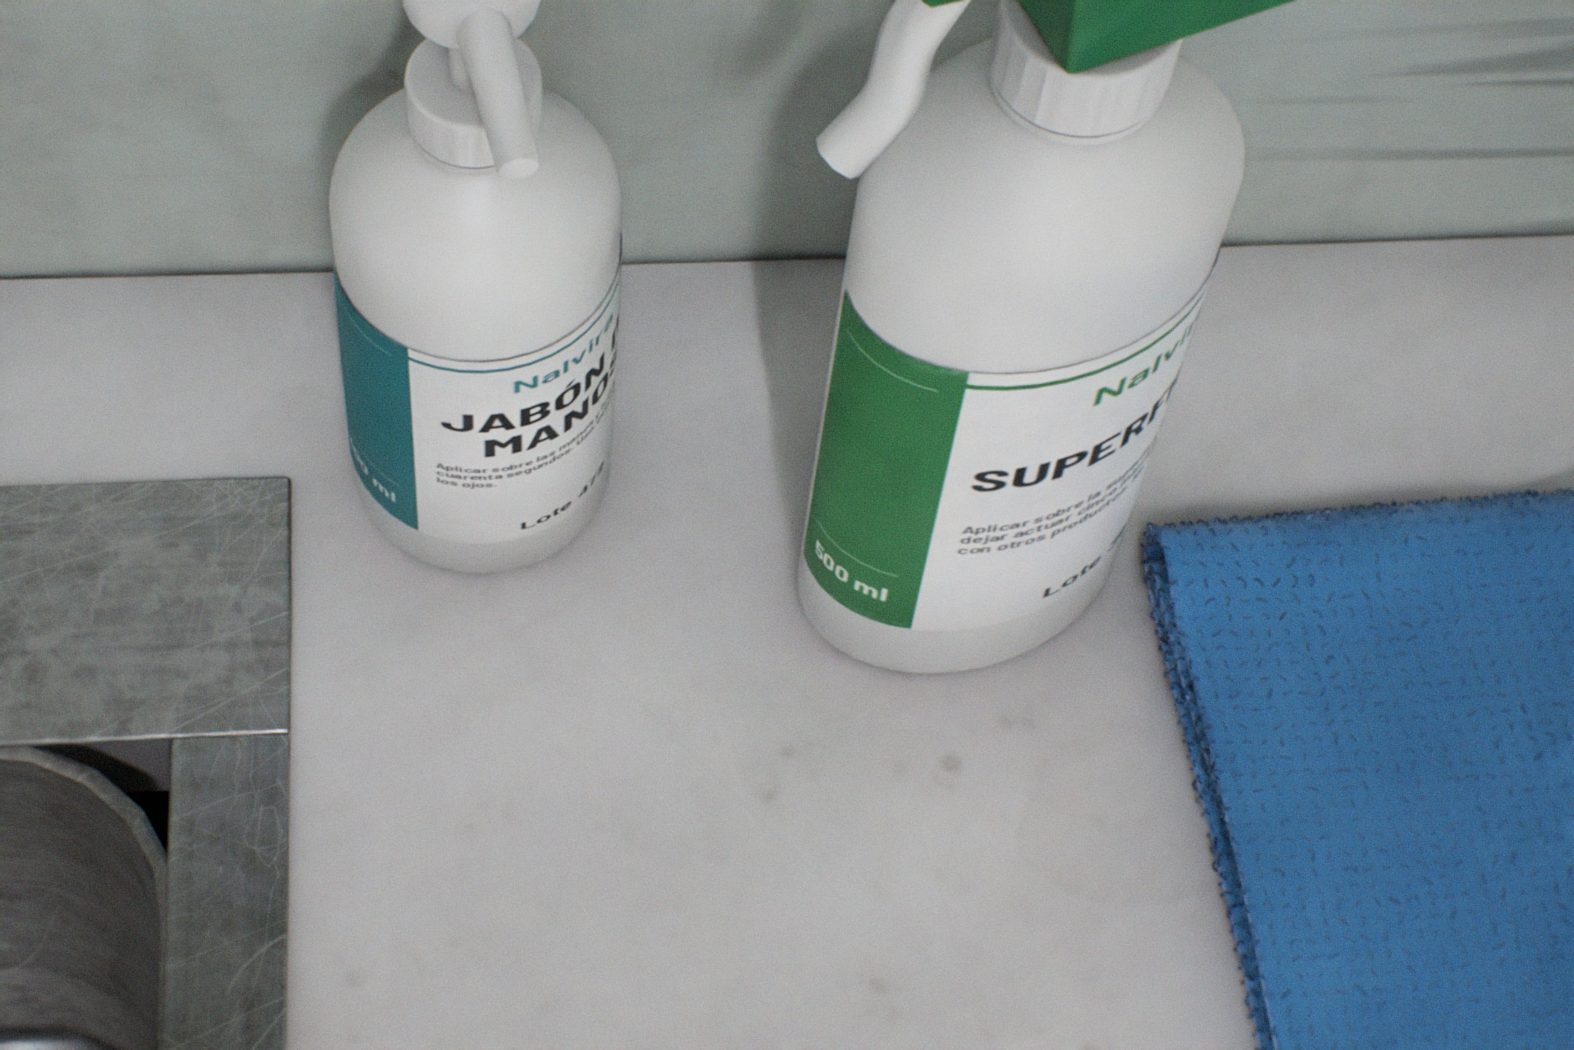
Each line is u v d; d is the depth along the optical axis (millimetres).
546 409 611
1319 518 662
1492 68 674
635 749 643
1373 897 618
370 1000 611
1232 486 684
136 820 629
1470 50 668
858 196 543
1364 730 638
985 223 525
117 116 658
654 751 643
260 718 641
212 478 675
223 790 632
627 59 652
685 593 664
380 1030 608
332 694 648
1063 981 619
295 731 643
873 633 640
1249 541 656
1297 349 705
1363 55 667
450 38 533
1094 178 521
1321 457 689
